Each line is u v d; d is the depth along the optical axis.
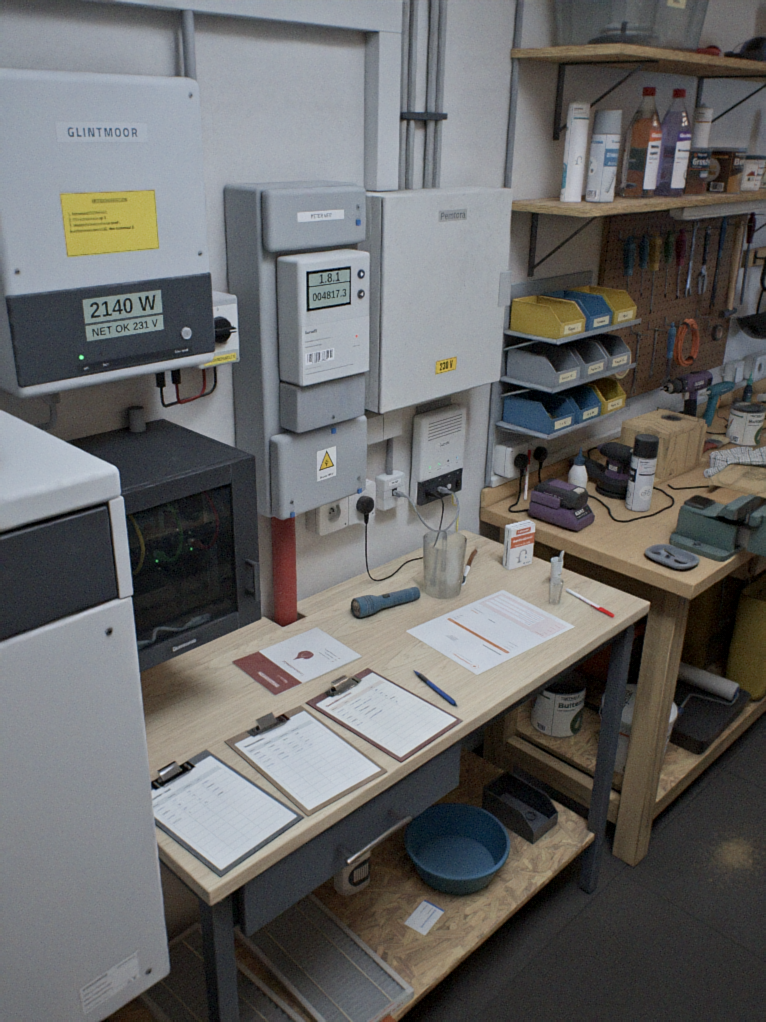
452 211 1.867
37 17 1.297
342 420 1.755
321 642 1.860
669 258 2.650
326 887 2.119
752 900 2.362
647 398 2.948
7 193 1.193
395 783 1.522
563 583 2.123
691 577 2.075
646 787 2.353
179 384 1.648
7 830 1.008
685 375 2.869
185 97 1.333
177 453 1.472
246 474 1.468
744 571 2.441
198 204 1.399
